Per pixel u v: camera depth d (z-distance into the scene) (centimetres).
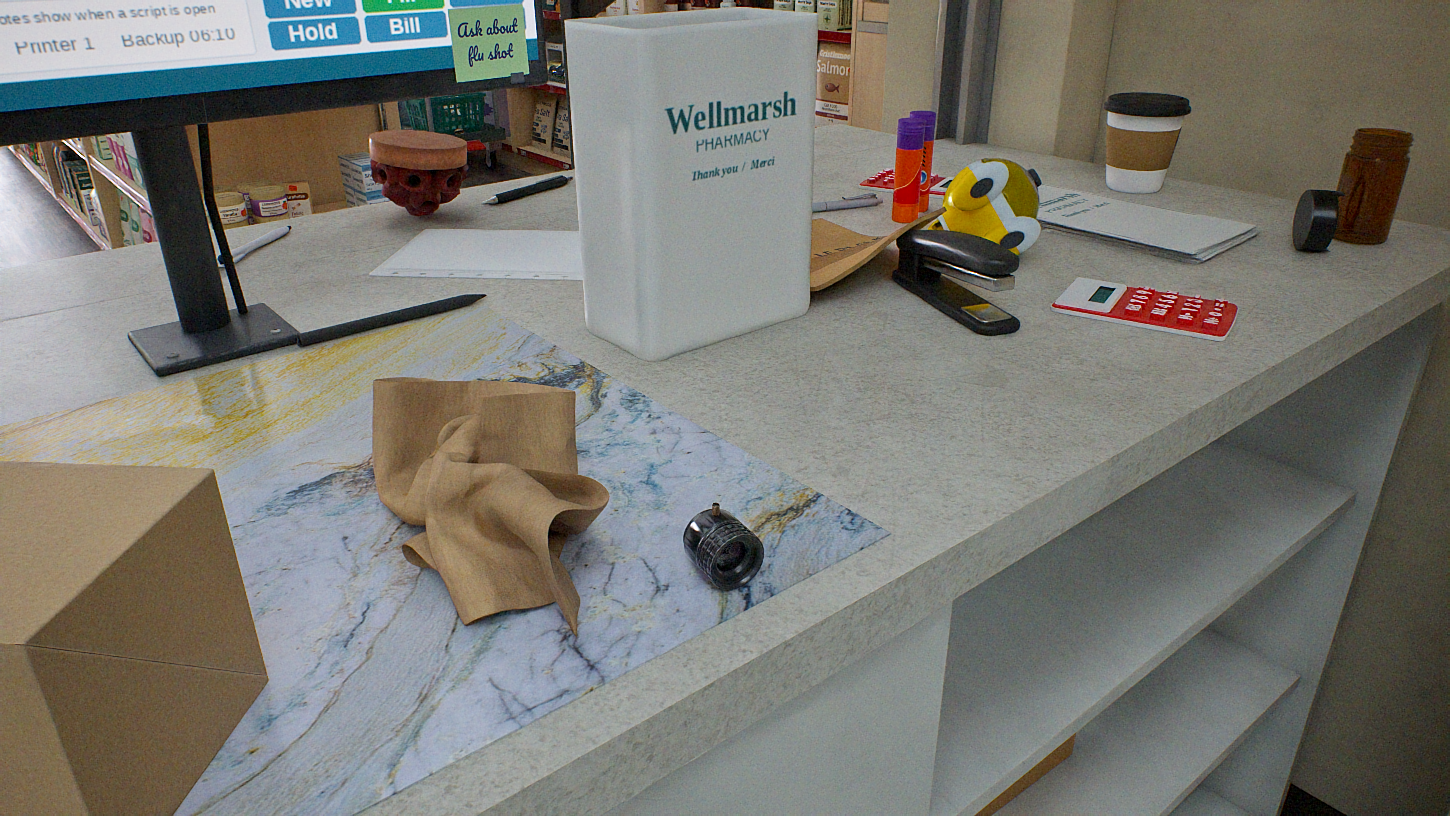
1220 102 122.5
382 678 41.3
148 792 33.6
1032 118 131.7
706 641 43.4
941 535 50.8
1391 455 107.7
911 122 98.1
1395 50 107.1
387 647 43.1
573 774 37.6
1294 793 140.8
